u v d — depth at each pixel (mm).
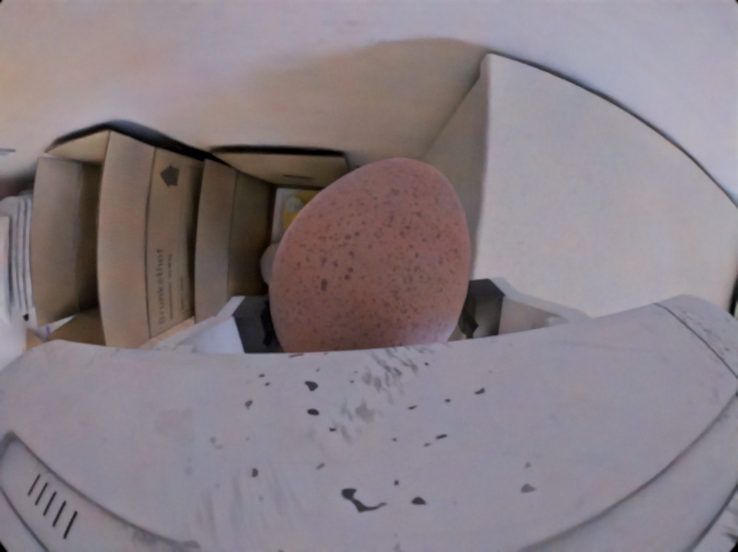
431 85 280
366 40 205
